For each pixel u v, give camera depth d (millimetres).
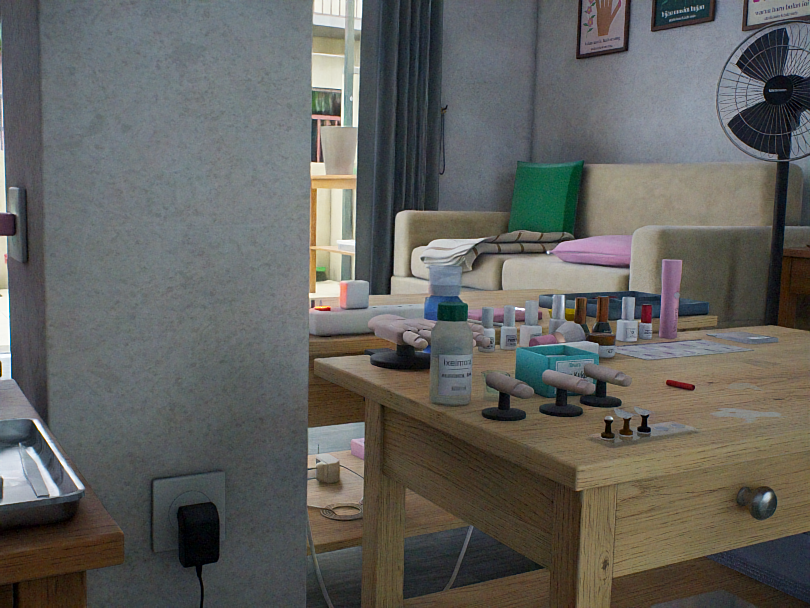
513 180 4665
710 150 3697
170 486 1055
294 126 1086
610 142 4194
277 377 1113
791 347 1408
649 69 3967
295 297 1112
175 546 1066
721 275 2907
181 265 1040
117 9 974
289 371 1120
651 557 898
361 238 4217
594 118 4279
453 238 4190
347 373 1135
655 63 3935
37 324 1021
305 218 1106
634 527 882
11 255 1119
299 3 1071
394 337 1141
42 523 603
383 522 1197
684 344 1404
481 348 1299
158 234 1023
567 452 806
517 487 935
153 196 1015
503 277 3473
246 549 1120
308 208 1107
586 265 3192
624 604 1272
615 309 1657
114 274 1005
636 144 4052
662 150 3921
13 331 1204
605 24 4179
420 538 1822
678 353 1322
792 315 2924
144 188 1010
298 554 1156
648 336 1448
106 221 994
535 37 4626
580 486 770
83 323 995
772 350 1376
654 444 839
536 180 4093
